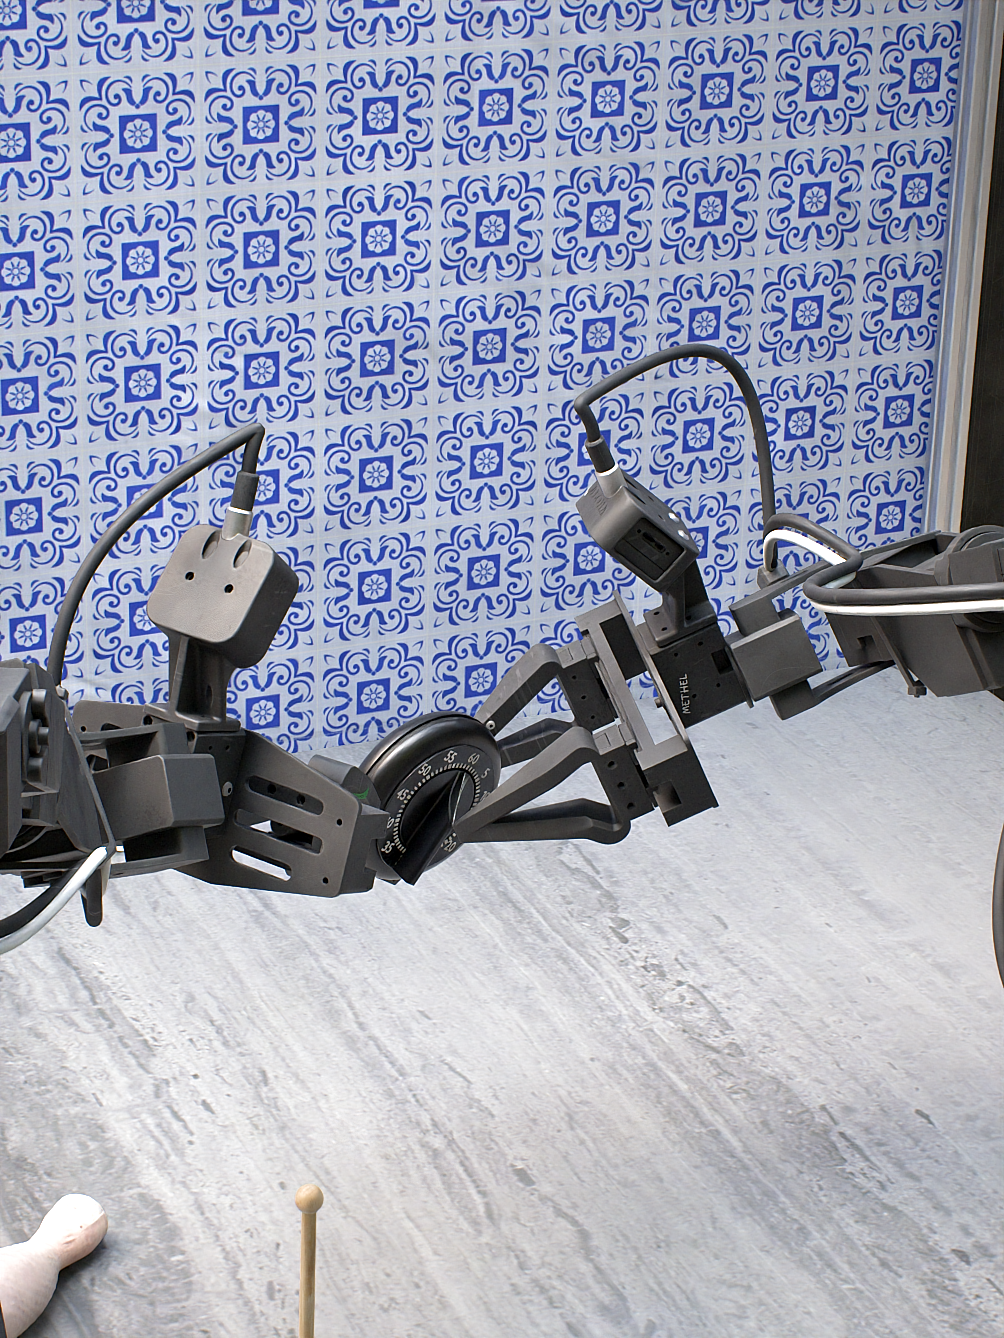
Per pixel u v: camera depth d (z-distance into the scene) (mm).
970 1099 1638
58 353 1851
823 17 1976
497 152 1919
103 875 1184
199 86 1826
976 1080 1656
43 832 1117
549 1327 1440
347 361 1929
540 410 1997
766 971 1761
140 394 1882
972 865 1891
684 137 1967
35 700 916
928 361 2104
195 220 1855
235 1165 1560
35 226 1817
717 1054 1674
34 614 1906
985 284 2331
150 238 1848
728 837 1918
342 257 1903
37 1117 1597
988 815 1956
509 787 1426
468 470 1992
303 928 1794
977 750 2046
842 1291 1473
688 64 1950
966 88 2030
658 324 2009
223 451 1264
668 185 1975
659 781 1392
